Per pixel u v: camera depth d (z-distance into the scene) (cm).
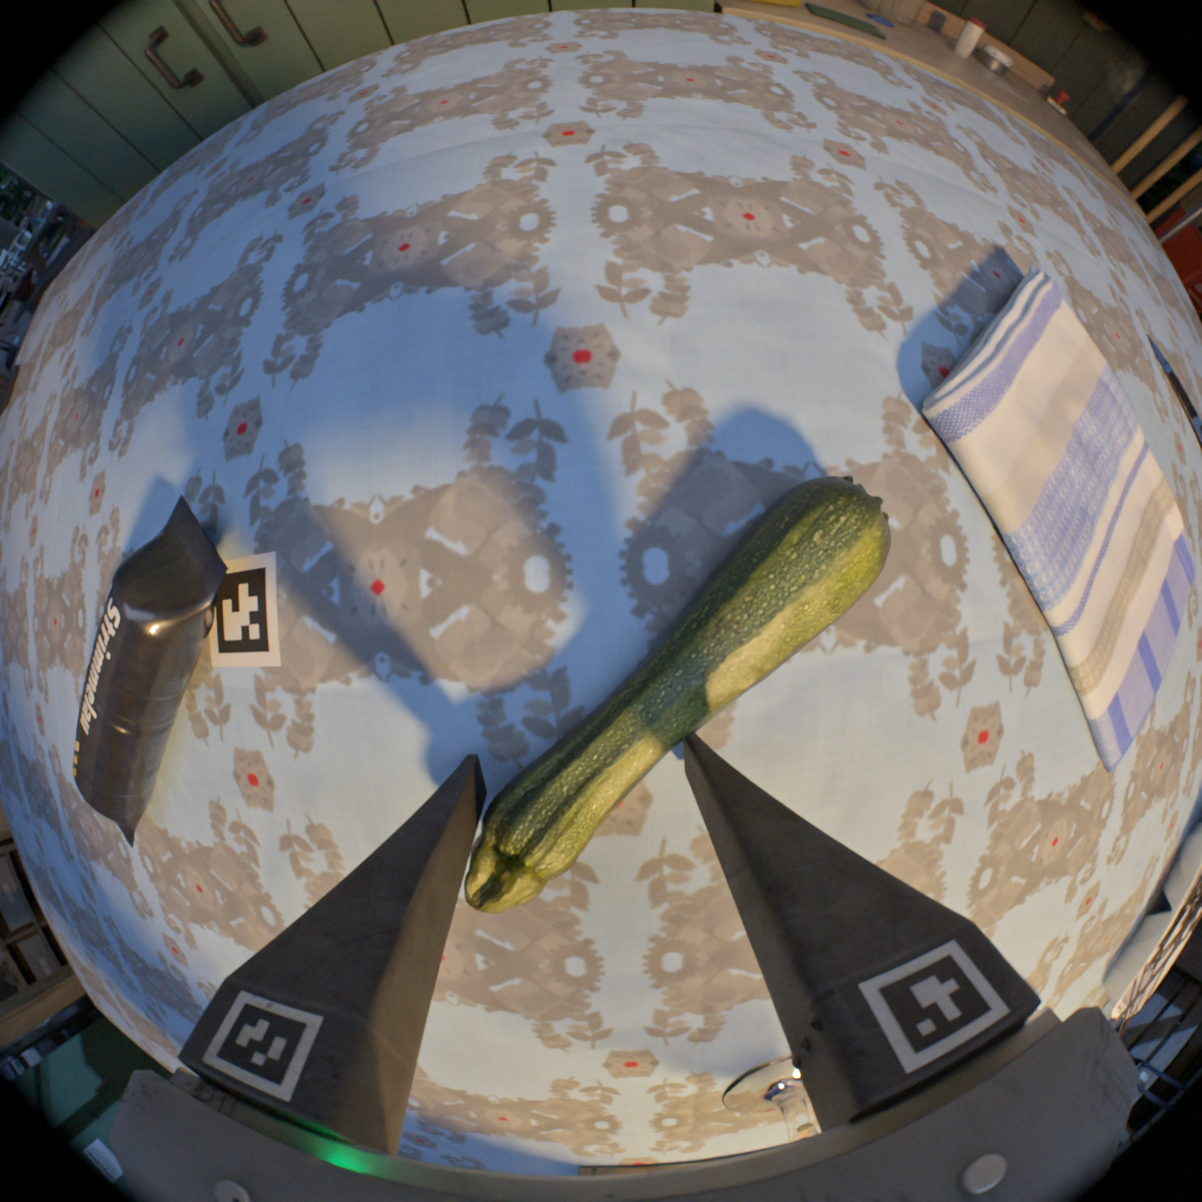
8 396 18.2
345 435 16.0
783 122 15.9
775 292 15.6
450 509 15.7
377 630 15.7
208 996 15.6
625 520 15.5
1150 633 12.8
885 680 15.1
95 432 16.9
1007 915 14.3
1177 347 14.3
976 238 15.4
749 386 15.5
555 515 15.6
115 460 16.7
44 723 16.6
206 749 15.9
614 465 15.6
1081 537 13.3
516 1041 15.0
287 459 16.1
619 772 12.8
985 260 15.3
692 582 15.4
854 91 15.9
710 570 15.4
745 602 12.1
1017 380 13.4
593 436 15.6
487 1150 14.6
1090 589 13.4
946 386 13.3
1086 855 14.1
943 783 14.8
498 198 16.2
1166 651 12.3
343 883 7.7
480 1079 14.9
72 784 16.4
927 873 14.7
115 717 11.3
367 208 16.4
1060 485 13.5
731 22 16.6
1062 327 13.3
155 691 12.6
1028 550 13.7
